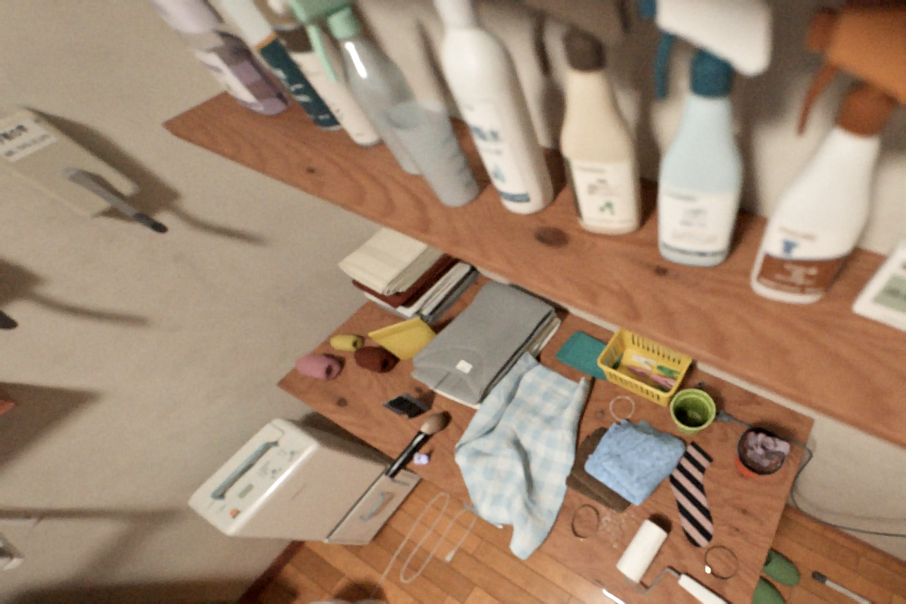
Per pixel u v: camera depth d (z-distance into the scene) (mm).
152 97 730
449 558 1399
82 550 907
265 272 999
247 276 969
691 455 761
